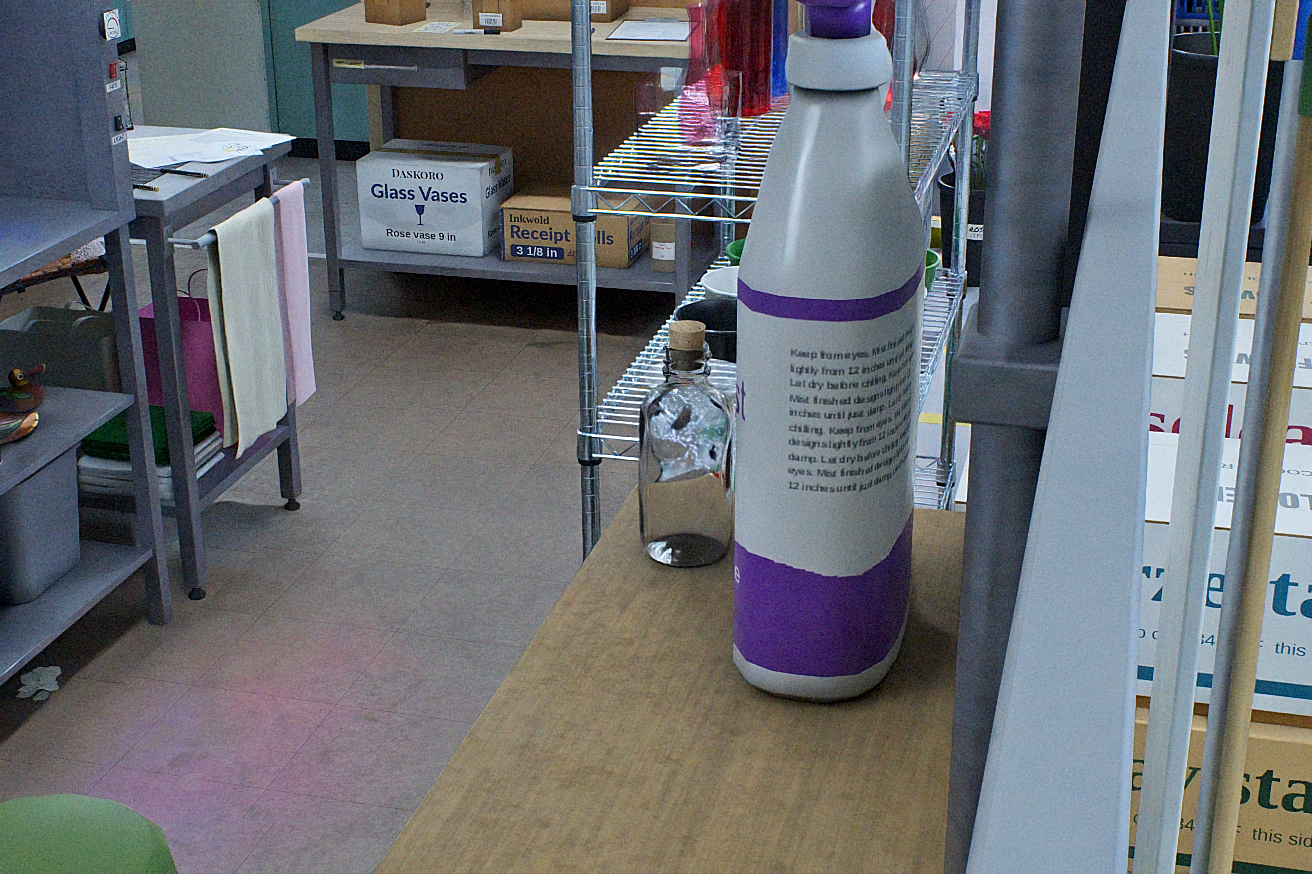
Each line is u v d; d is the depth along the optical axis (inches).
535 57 208.87
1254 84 57.07
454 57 211.28
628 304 232.27
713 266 126.69
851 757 25.24
